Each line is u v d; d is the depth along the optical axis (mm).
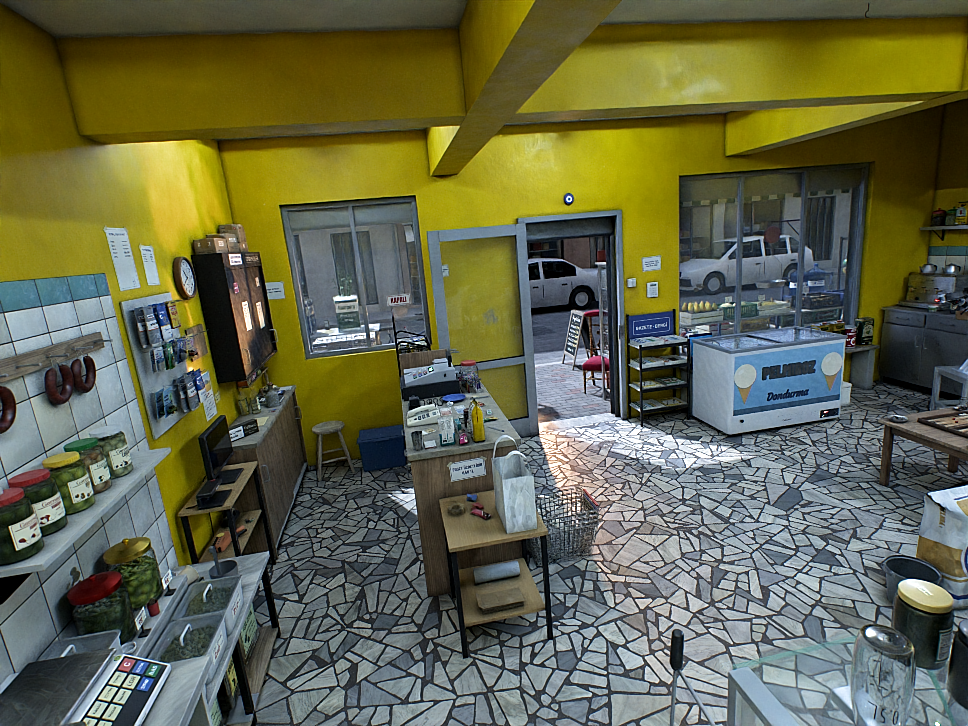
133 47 2288
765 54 2800
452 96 2564
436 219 4818
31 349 1842
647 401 5520
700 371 5145
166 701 1382
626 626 2684
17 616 1630
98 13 2064
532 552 3236
